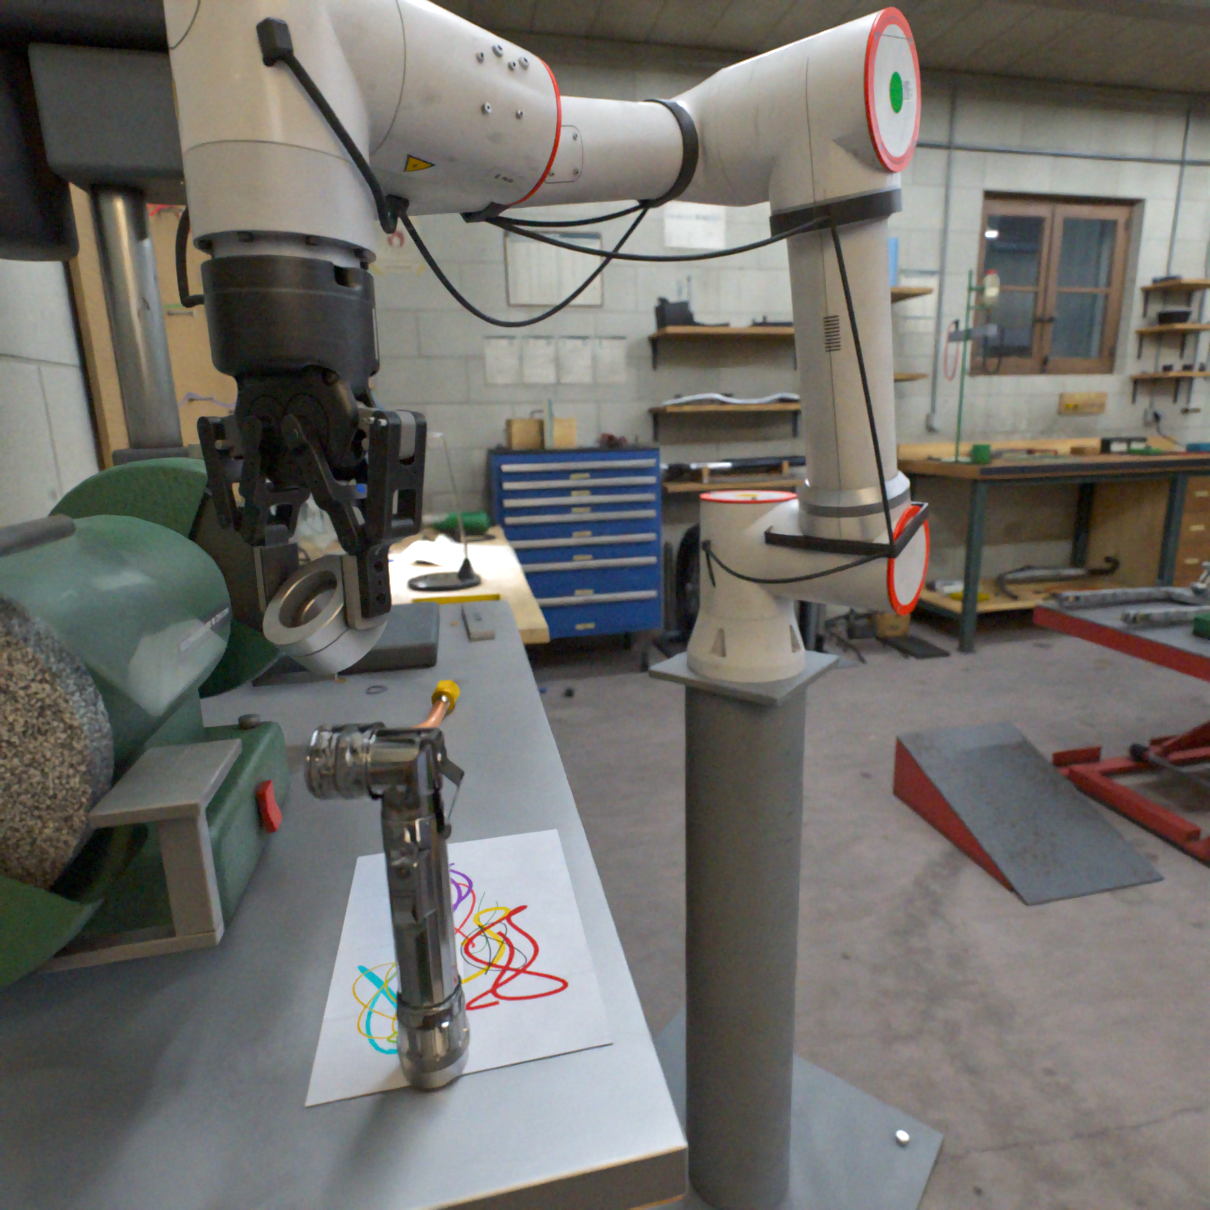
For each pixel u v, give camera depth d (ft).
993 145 12.012
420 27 1.132
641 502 10.255
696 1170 3.523
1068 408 13.330
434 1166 0.886
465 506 11.330
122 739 1.193
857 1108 3.961
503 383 11.059
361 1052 1.046
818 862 6.221
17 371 2.965
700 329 10.522
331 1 1.023
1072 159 12.374
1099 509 13.510
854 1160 3.685
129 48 2.273
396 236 10.333
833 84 1.926
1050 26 10.288
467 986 1.165
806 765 7.953
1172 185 12.898
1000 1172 3.653
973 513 11.146
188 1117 0.956
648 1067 1.015
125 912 1.230
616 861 6.295
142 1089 0.998
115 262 2.435
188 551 1.498
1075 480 11.385
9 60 2.232
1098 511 13.534
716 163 2.213
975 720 9.022
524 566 9.989
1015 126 12.029
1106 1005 4.663
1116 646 6.437
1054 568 13.298
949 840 6.485
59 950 0.956
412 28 1.120
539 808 1.701
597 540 10.141
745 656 2.855
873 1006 4.694
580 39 10.334
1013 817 6.349
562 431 10.487
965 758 6.949
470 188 1.374
